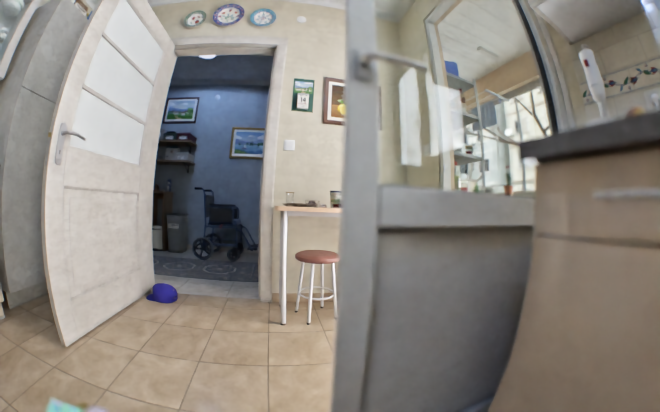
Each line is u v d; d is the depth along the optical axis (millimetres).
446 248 501
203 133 3411
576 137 244
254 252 3561
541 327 307
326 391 787
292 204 1439
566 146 267
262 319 1428
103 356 649
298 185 1793
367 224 441
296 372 909
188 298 1576
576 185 273
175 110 3293
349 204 436
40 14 491
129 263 1277
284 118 1775
